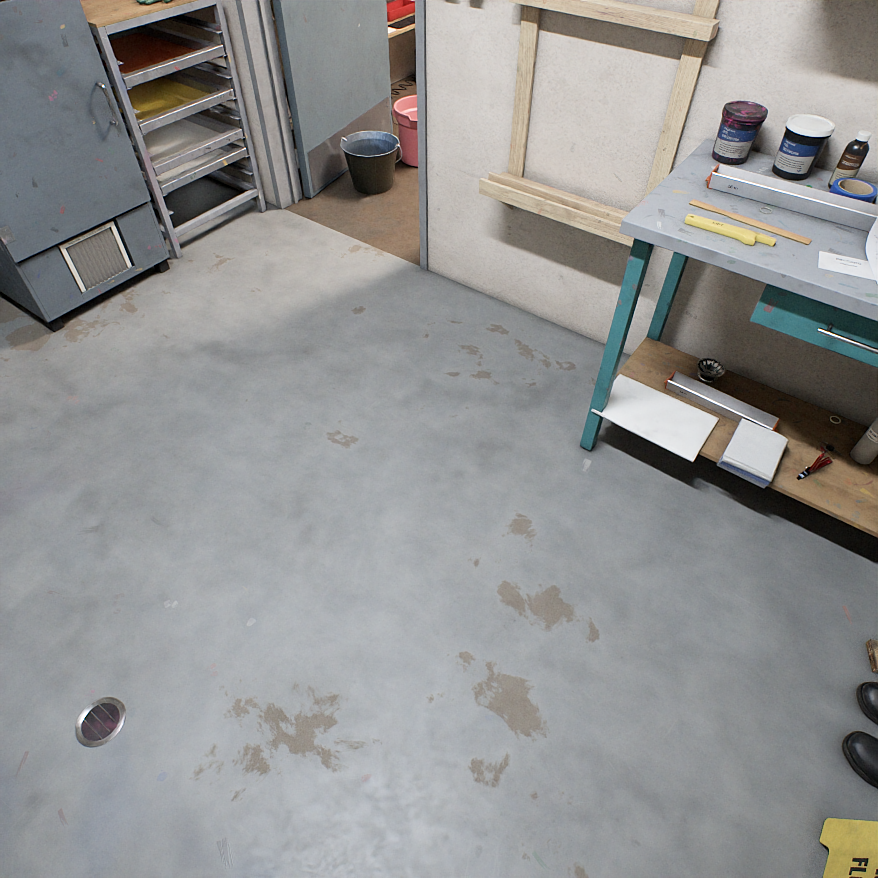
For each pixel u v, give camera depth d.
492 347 2.608
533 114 2.195
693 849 1.427
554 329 2.691
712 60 1.776
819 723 1.613
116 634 1.761
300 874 1.391
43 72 2.168
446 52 2.250
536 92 2.140
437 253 2.887
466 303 2.812
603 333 2.596
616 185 2.172
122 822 1.455
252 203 3.408
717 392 2.095
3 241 2.296
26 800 1.484
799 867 1.405
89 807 1.475
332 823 1.457
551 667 1.706
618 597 1.847
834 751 1.568
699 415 2.064
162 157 2.888
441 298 2.836
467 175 2.521
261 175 3.312
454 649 1.738
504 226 2.565
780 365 2.214
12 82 2.107
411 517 2.033
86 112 2.338
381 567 1.909
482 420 2.327
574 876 1.391
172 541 1.967
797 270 1.417
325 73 3.194
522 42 2.045
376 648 1.739
